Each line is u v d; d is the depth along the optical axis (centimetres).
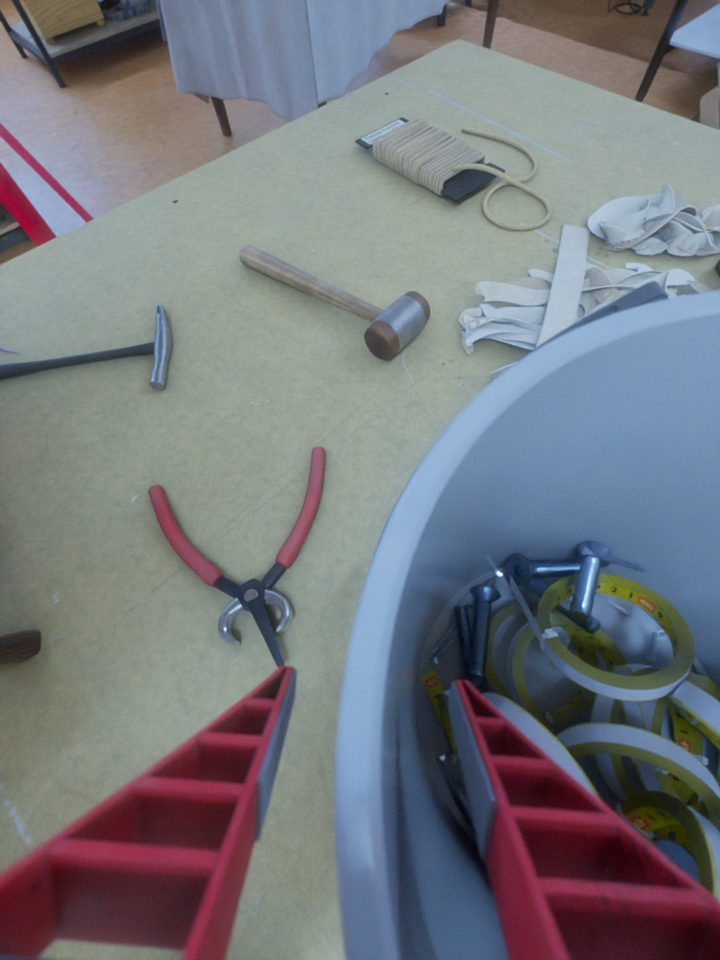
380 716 8.7
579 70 238.4
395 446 39.8
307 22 151.2
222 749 9.2
